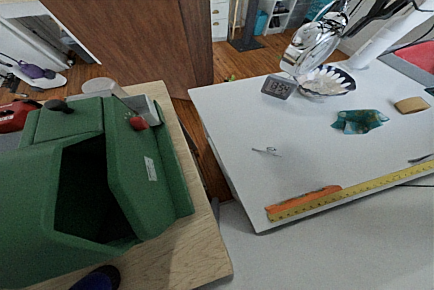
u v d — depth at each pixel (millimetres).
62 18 897
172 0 654
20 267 94
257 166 432
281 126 507
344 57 1978
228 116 531
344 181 409
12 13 1275
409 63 621
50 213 90
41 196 91
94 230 195
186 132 822
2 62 1342
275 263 244
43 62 1675
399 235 228
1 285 102
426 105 479
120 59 1140
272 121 518
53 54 1775
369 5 1628
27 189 94
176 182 274
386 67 681
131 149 191
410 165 433
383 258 194
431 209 272
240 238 378
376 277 170
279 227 379
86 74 1798
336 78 583
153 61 1070
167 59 1016
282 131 496
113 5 742
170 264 230
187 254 237
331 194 386
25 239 82
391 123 513
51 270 108
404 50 675
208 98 578
